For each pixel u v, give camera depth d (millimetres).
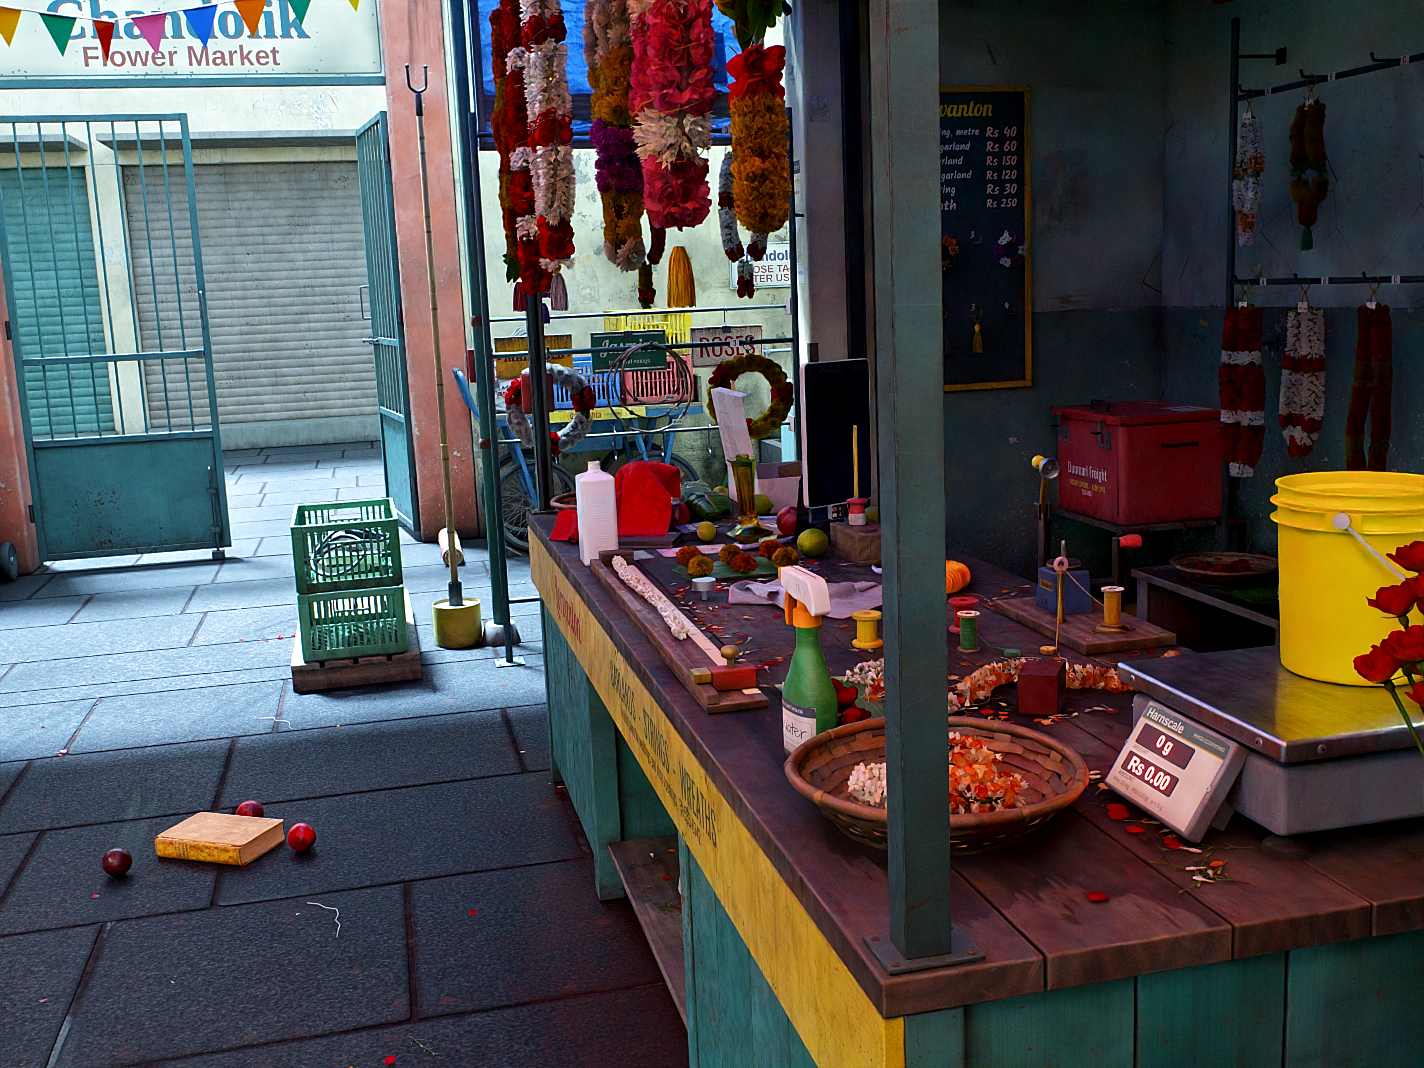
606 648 2479
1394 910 1250
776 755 1695
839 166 5009
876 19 1060
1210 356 5102
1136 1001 1231
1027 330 5250
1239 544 4932
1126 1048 1234
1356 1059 1294
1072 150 5203
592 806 2987
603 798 2966
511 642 4943
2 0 6635
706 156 7468
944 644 1129
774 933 1477
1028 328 5250
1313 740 1298
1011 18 5069
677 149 1558
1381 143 4166
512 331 7377
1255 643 4799
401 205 7148
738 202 1263
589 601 2636
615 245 1946
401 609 4745
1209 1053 1254
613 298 7472
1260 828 1418
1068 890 1294
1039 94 5139
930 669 1129
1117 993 1222
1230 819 1451
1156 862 1347
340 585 4684
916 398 1090
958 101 5056
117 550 7136
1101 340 5353
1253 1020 1260
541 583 3447
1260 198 4745
